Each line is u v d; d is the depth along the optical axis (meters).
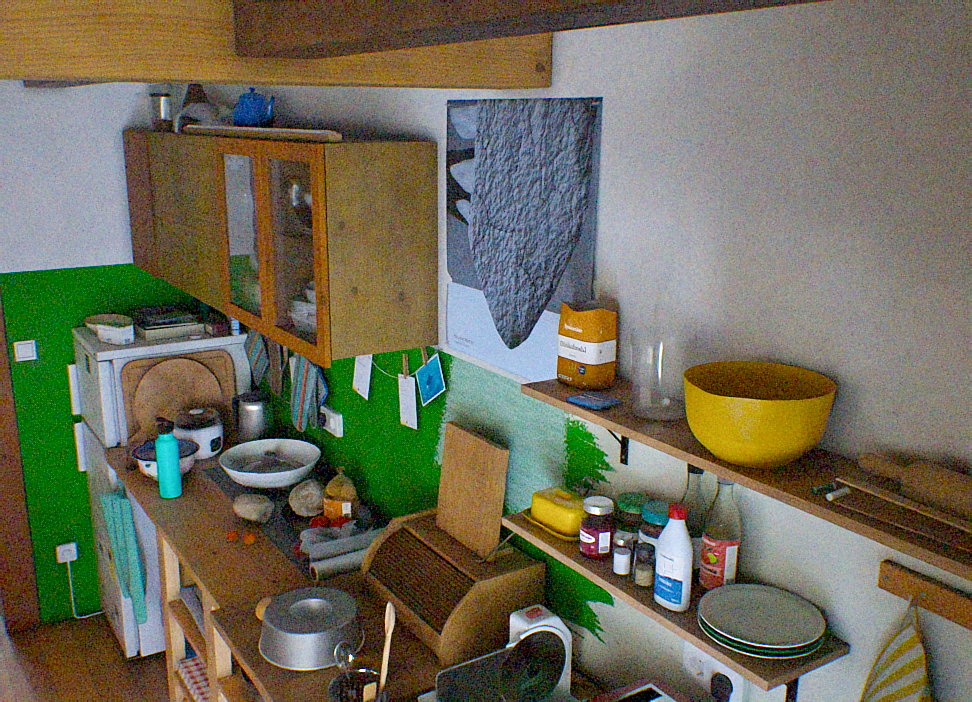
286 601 2.248
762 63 1.537
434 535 2.400
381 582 2.391
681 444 1.554
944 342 1.334
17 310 3.823
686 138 1.699
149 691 3.676
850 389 1.476
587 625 2.149
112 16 1.517
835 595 1.551
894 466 1.352
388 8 1.157
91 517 4.164
